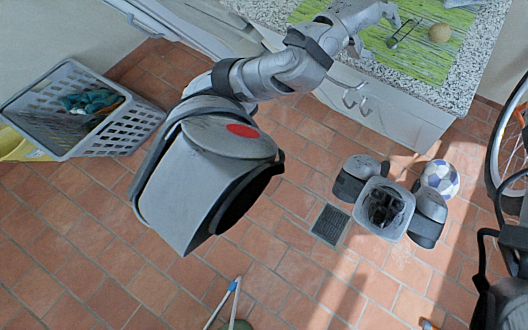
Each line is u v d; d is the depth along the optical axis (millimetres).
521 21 762
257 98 278
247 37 671
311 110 1339
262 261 1027
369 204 402
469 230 1094
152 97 1357
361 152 1241
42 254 1023
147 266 1012
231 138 157
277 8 487
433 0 503
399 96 525
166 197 134
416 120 635
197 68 1446
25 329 918
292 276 1006
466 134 1295
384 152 1244
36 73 1119
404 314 959
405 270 1023
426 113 539
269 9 485
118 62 1368
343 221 1101
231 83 259
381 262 1034
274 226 1086
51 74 1133
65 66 1162
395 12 375
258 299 971
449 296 987
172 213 130
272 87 261
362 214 404
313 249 1052
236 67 261
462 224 1106
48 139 1027
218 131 156
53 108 1178
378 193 405
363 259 1039
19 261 1011
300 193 1149
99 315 940
